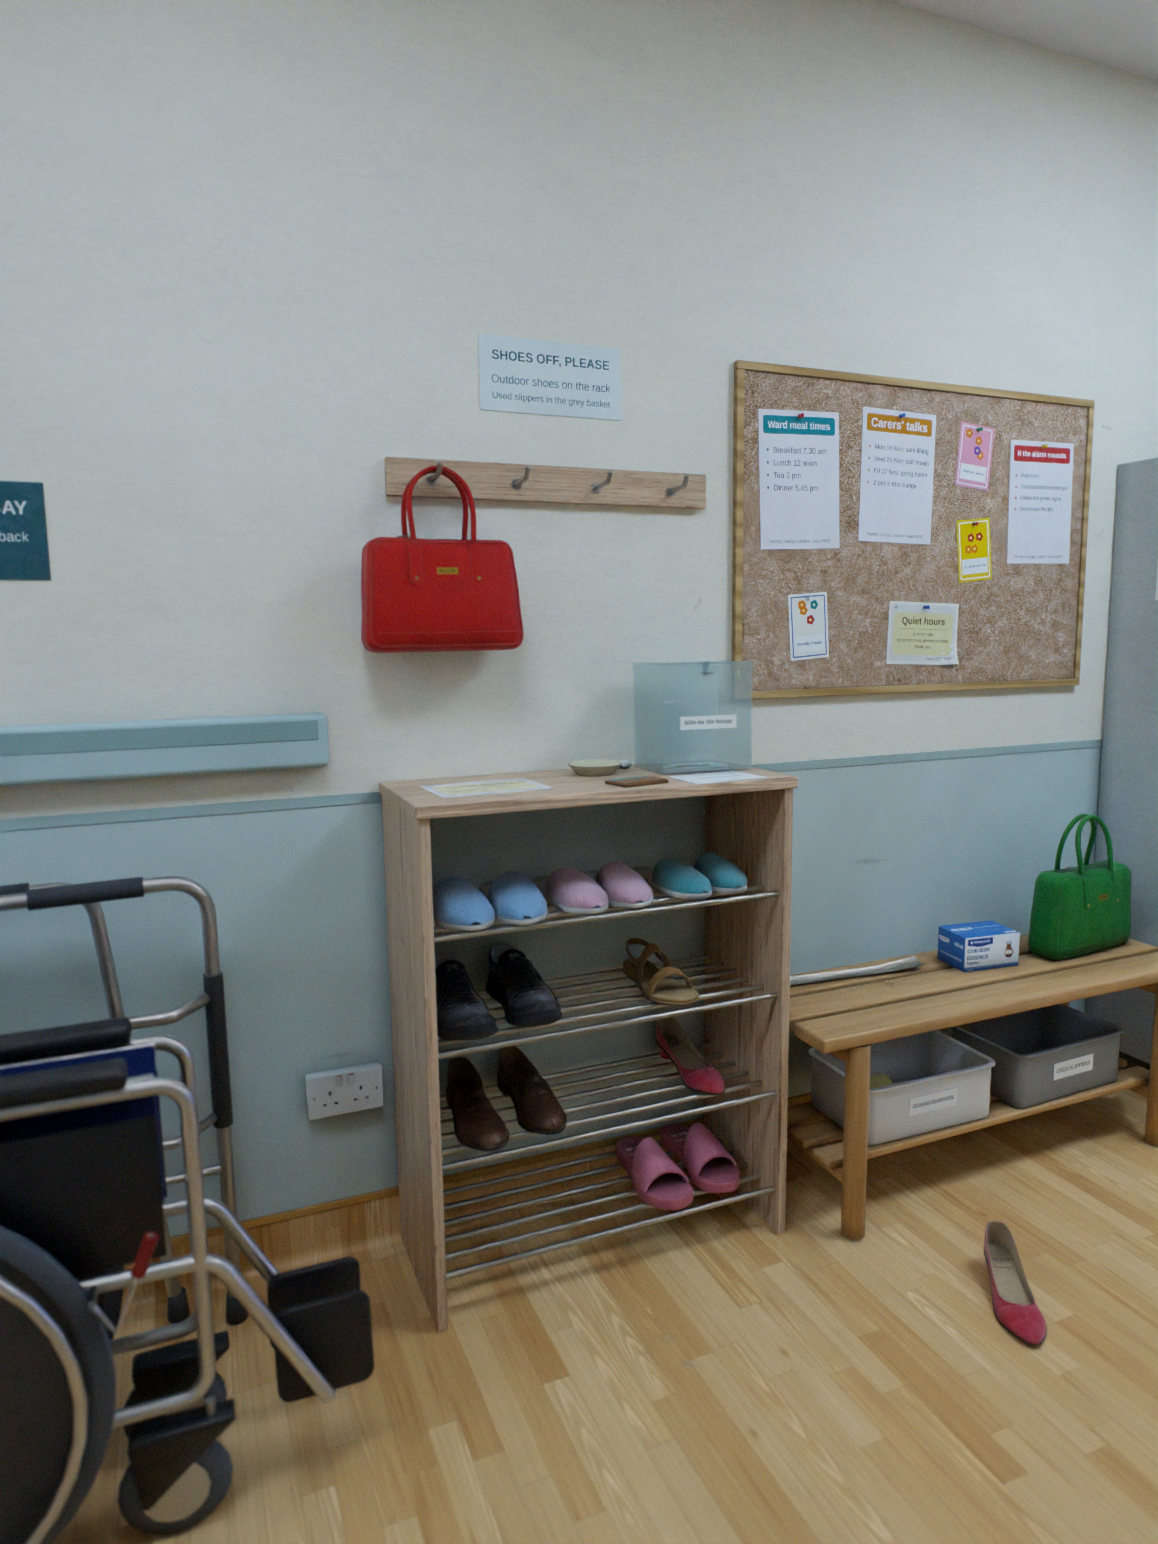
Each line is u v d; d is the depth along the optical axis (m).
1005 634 2.454
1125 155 2.431
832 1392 1.603
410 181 1.788
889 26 2.130
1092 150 2.389
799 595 2.204
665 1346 1.713
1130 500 2.517
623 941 2.153
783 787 1.886
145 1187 1.288
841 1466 1.459
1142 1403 1.568
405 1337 1.743
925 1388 1.608
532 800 1.689
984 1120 2.175
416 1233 1.872
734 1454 1.484
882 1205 2.126
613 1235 2.033
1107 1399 1.578
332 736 1.857
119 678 1.704
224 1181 1.746
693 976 2.072
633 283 1.977
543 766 2.031
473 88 1.810
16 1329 1.198
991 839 2.536
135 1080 1.278
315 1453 1.495
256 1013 1.865
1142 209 2.474
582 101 1.891
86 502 1.651
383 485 1.836
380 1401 1.596
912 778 2.410
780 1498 1.406
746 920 2.060
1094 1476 1.434
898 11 2.134
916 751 2.406
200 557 1.730
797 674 2.230
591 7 1.875
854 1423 1.539
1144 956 2.363
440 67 1.783
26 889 1.589
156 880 1.637
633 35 1.914
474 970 2.026
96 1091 1.230
